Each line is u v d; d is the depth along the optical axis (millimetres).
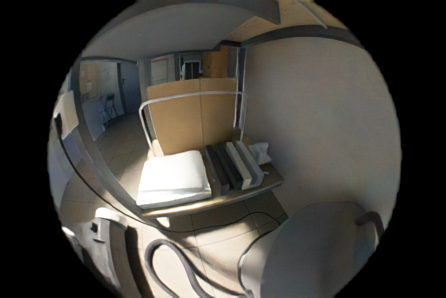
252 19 166
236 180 380
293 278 61
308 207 187
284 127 455
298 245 106
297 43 200
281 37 219
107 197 453
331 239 68
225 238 418
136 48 170
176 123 488
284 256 107
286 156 478
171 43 253
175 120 477
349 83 109
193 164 443
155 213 321
